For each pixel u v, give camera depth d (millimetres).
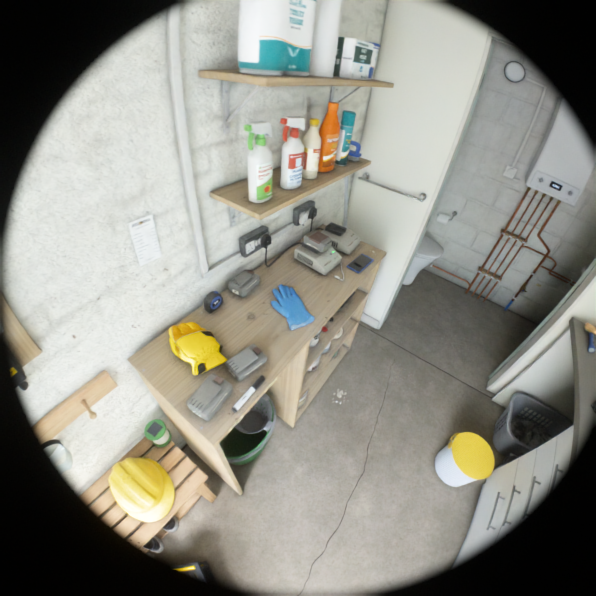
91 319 700
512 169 2056
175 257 866
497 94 1856
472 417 1803
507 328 2494
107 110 510
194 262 947
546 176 1739
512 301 2586
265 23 511
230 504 1302
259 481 1405
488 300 2772
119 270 719
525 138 1892
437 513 1351
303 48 619
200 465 1421
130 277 760
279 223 1280
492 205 2317
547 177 1738
